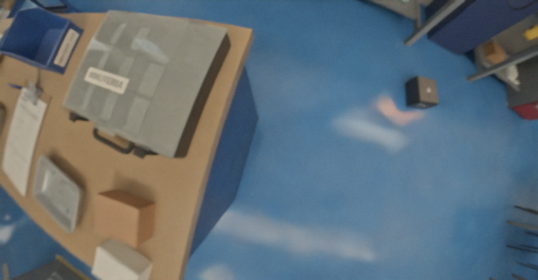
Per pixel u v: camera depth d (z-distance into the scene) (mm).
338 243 1165
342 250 1159
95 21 364
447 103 1298
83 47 355
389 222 1183
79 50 354
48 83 343
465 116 1290
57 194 300
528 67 1042
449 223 1180
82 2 1384
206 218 546
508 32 1070
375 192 1208
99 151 326
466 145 1259
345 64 1310
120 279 246
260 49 1311
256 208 1187
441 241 1162
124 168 324
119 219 260
